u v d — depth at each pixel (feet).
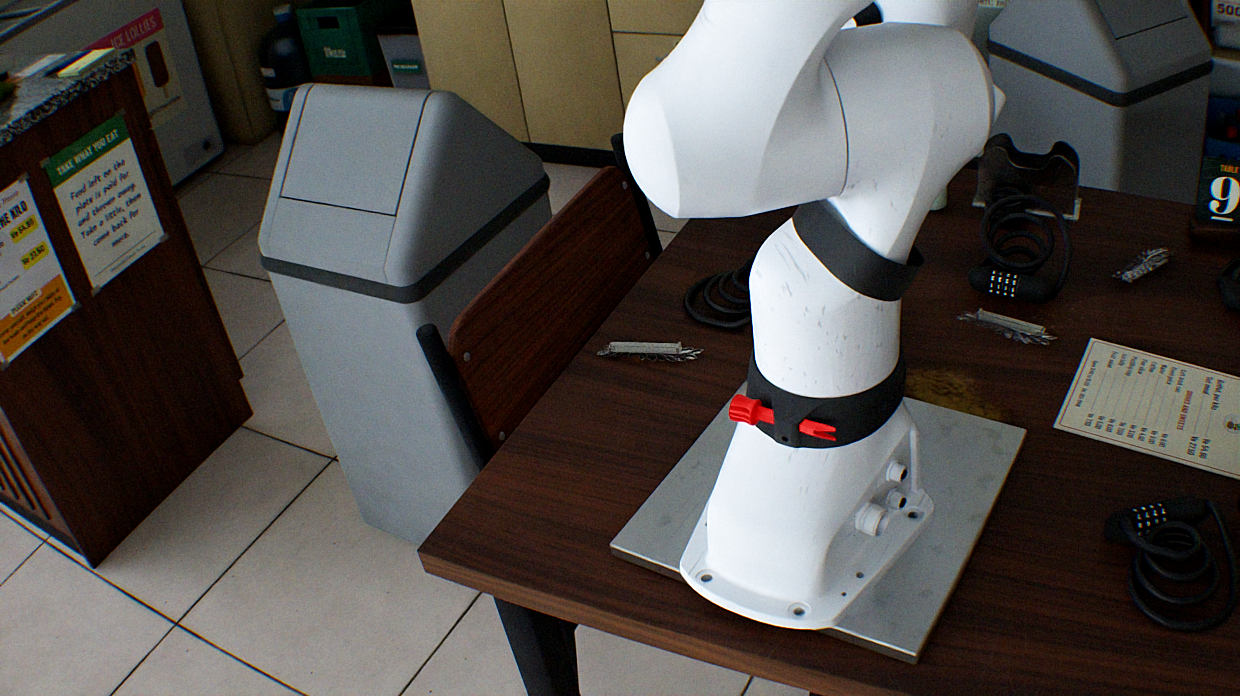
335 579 6.308
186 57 11.230
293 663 5.776
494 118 10.304
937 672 2.375
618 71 9.289
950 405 3.145
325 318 5.480
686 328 3.669
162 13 10.755
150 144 6.491
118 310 6.509
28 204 5.697
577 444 3.254
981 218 3.997
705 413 3.289
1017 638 2.408
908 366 3.330
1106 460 2.841
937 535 2.670
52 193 5.852
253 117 12.275
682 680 5.386
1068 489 2.779
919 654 2.396
